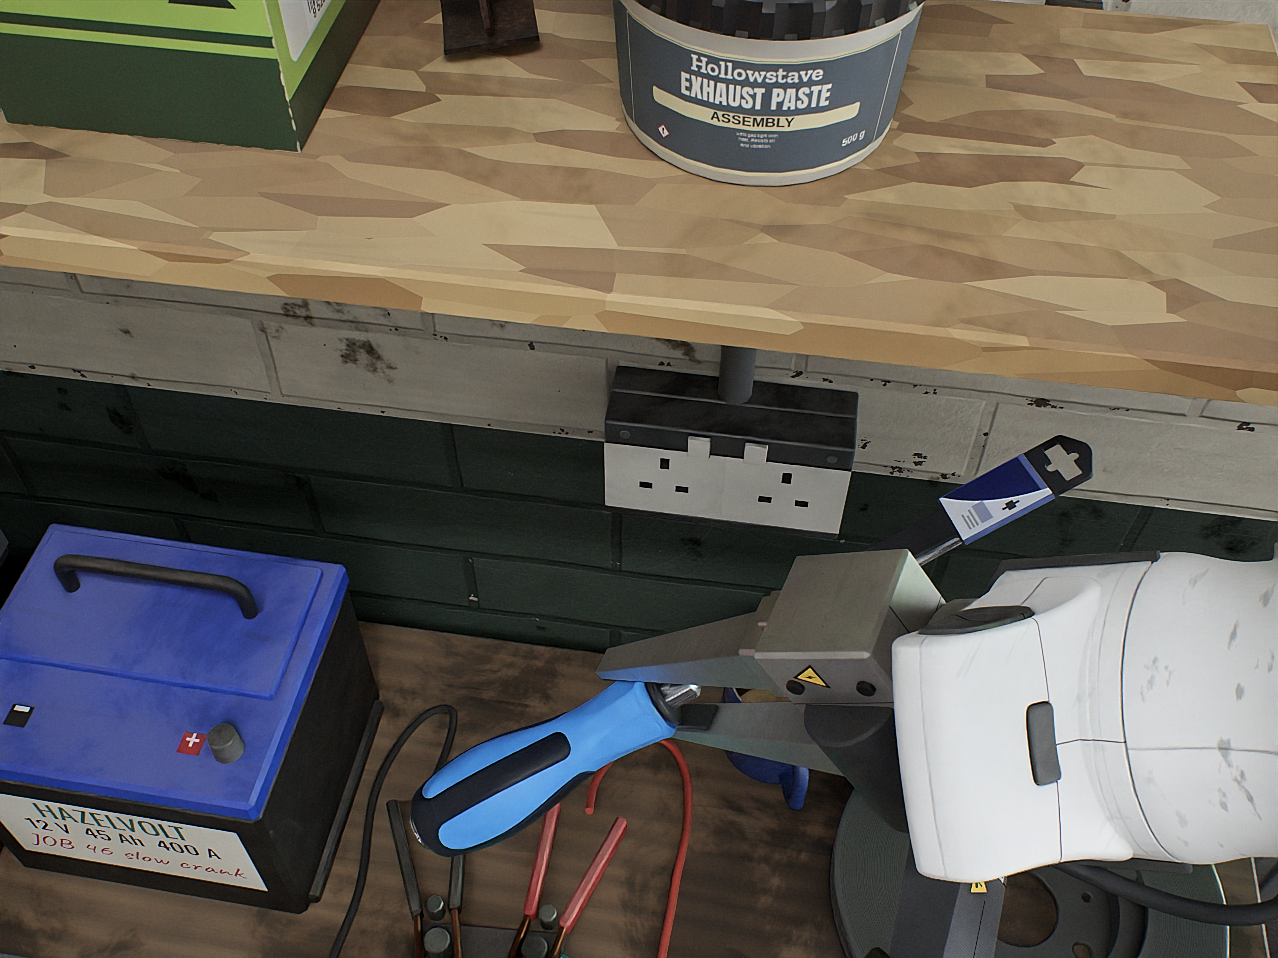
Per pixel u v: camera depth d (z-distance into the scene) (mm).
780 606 419
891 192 440
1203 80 485
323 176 443
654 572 934
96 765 756
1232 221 432
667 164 449
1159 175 448
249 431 877
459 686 988
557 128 462
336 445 875
